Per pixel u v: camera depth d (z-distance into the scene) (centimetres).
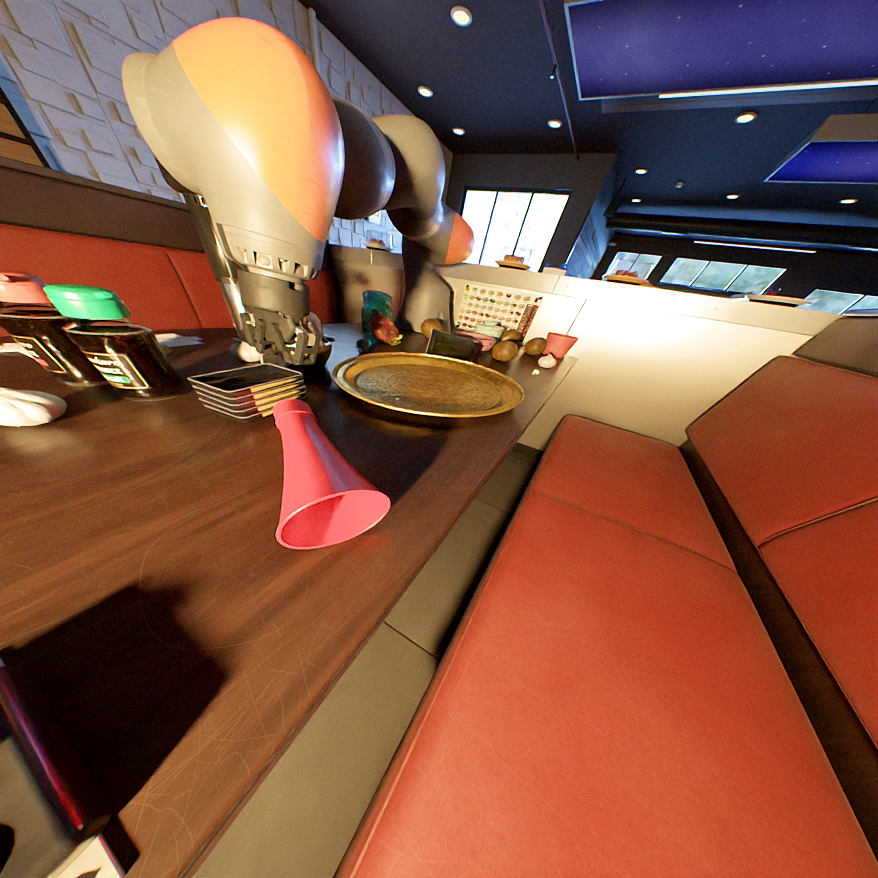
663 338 86.8
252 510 20.2
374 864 21.0
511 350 71.0
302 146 22.0
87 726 10.4
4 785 8.2
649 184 375.5
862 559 34.3
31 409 23.2
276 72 19.1
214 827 9.1
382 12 193.6
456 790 24.2
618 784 25.8
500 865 21.2
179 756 10.1
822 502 42.3
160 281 82.5
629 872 21.9
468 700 29.7
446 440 33.5
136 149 173.3
